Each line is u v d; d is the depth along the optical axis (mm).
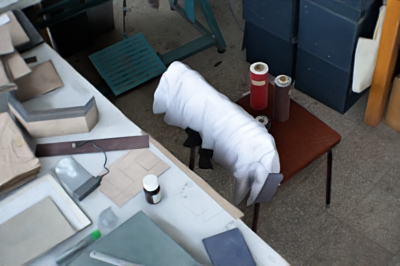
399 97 2681
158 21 3449
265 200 1956
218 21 3425
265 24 2899
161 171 1740
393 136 2799
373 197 2575
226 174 2694
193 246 1574
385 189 2600
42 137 1851
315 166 2702
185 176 1729
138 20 3464
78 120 1813
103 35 3387
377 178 2642
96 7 3198
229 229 1604
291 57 2916
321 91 2908
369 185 2618
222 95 1906
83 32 3233
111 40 3354
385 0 2449
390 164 2690
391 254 2386
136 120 2938
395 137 2794
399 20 2377
